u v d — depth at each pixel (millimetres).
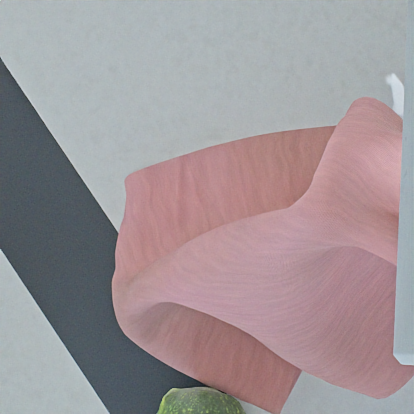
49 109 451
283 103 451
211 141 450
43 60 453
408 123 210
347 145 357
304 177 447
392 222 357
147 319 419
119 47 453
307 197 339
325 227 336
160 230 442
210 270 367
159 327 426
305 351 404
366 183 355
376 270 418
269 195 447
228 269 362
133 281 413
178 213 445
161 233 442
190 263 376
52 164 449
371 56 453
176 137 450
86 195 448
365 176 354
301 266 357
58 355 442
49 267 445
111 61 453
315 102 451
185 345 431
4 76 452
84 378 441
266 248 350
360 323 424
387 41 454
